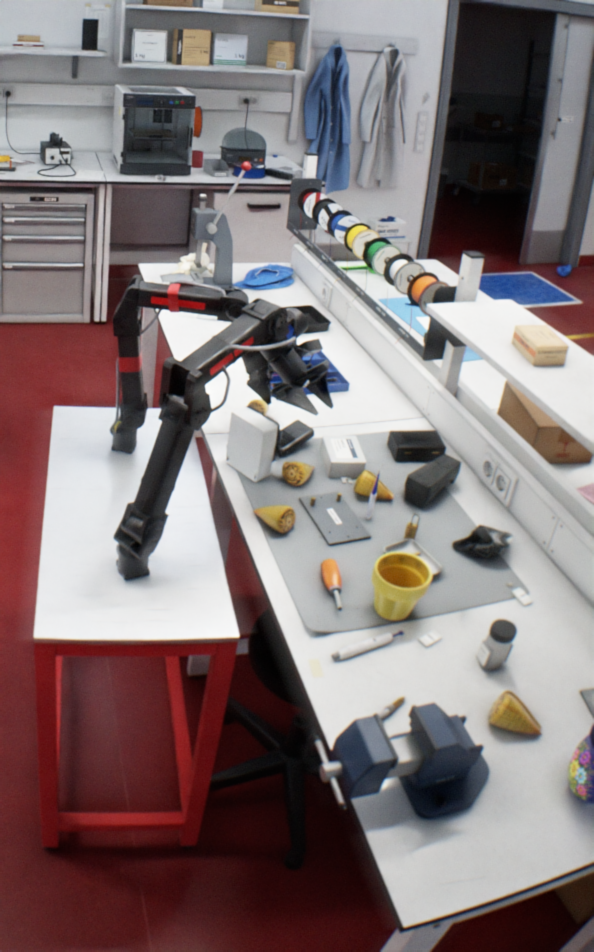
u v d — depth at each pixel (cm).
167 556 141.4
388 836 73.9
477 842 71.0
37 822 144.2
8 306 436.6
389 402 192.1
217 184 427.9
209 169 444.8
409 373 194.5
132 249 513.9
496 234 654.4
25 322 437.7
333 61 493.4
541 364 141.0
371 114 501.0
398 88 501.1
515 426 170.8
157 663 199.9
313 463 164.1
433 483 145.5
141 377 174.9
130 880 129.6
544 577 122.4
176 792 155.0
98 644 119.3
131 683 191.8
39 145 489.2
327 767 79.1
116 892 126.3
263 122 505.0
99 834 141.9
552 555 127.1
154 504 133.2
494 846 69.9
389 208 532.4
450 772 79.5
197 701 185.6
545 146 548.7
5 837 139.1
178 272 281.2
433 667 103.6
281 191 446.9
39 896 124.0
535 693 95.4
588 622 109.2
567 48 533.7
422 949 64.7
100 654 119.8
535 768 81.3
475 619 113.6
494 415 166.0
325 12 492.8
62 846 137.9
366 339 222.7
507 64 781.3
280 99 495.0
